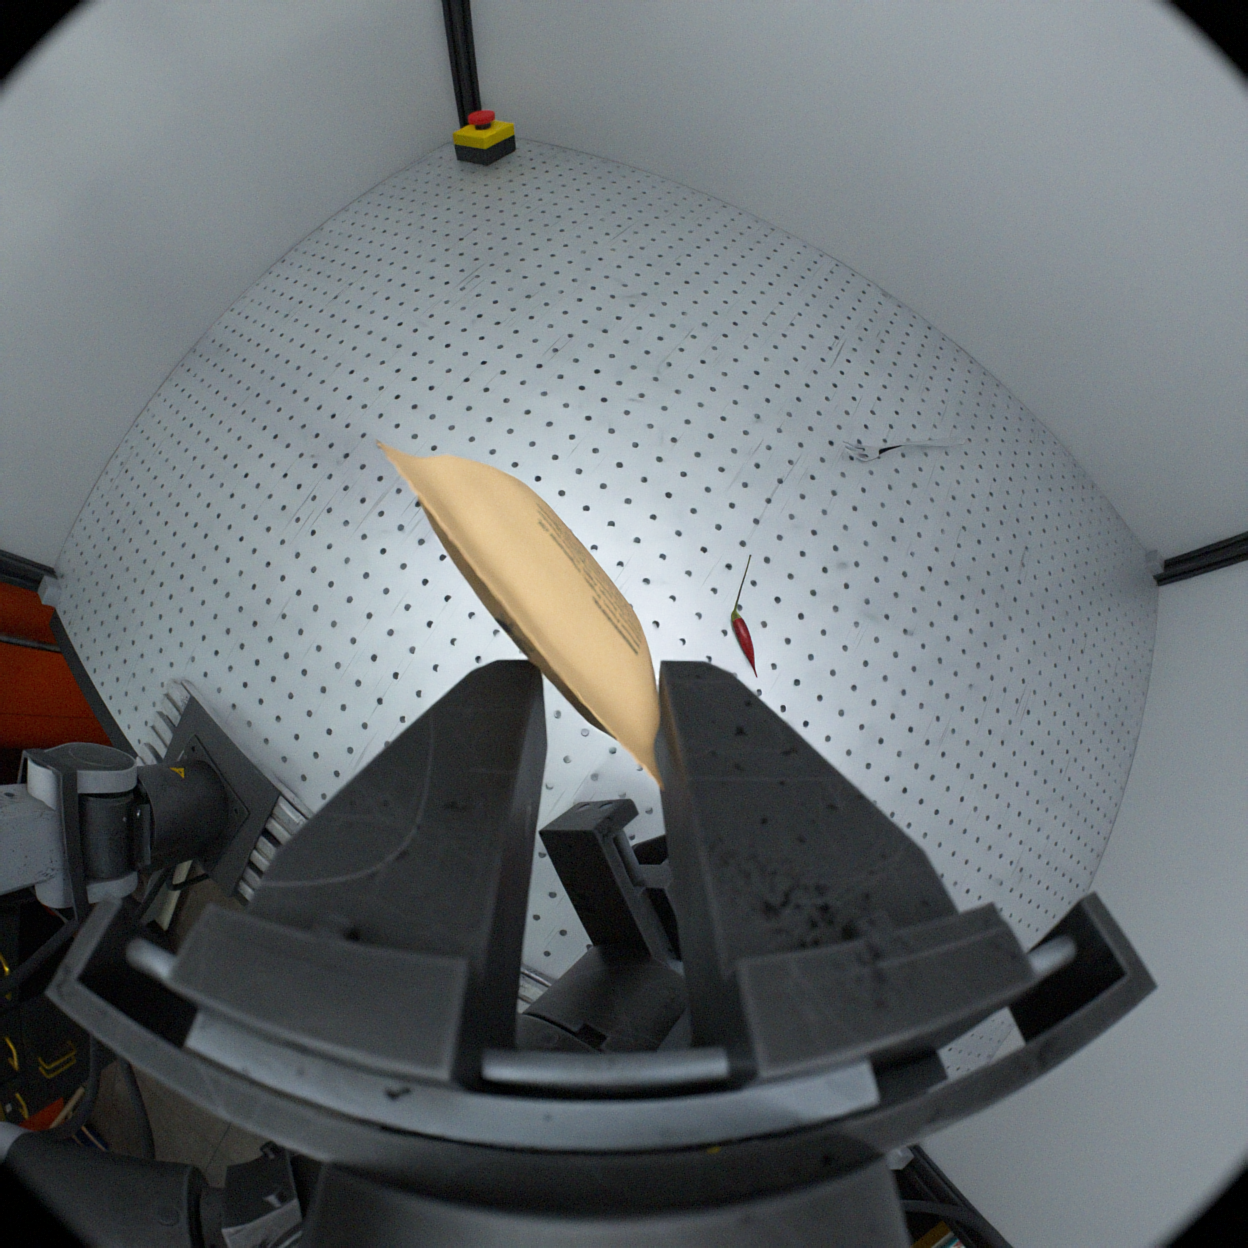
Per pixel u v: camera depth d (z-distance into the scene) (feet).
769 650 1.261
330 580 1.195
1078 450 1.503
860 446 1.390
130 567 1.128
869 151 1.039
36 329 0.545
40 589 0.974
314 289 1.382
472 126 1.422
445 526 0.237
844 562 1.326
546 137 1.598
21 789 0.352
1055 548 1.439
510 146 1.560
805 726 1.249
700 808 0.217
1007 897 1.183
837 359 1.470
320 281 1.383
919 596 1.332
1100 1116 0.433
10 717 1.505
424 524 1.244
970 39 0.412
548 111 1.431
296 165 1.084
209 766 0.940
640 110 1.294
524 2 0.817
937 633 1.317
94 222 0.510
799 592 1.297
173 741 0.954
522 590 0.289
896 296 1.576
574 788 1.160
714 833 0.203
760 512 1.328
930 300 1.481
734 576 1.288
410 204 1.492
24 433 0.700
